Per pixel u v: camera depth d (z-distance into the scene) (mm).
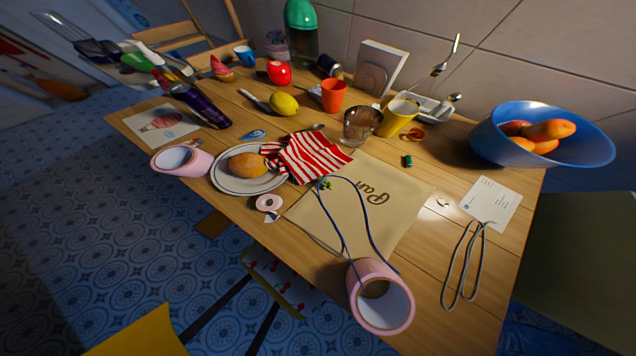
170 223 904
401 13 317
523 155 239
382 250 240
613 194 251
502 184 314
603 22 213
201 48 957
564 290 225
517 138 270
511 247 255
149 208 941
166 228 890
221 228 896
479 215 278
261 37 594
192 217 926
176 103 393
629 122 277
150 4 836
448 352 191
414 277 229
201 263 813
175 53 1730
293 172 274
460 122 401
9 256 795
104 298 729
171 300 735
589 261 228
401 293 188
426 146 355
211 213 936
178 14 771
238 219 259
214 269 803
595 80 258
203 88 427
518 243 258
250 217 261
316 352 670
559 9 222
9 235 841
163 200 969
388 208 277
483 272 235
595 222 254
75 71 1369
